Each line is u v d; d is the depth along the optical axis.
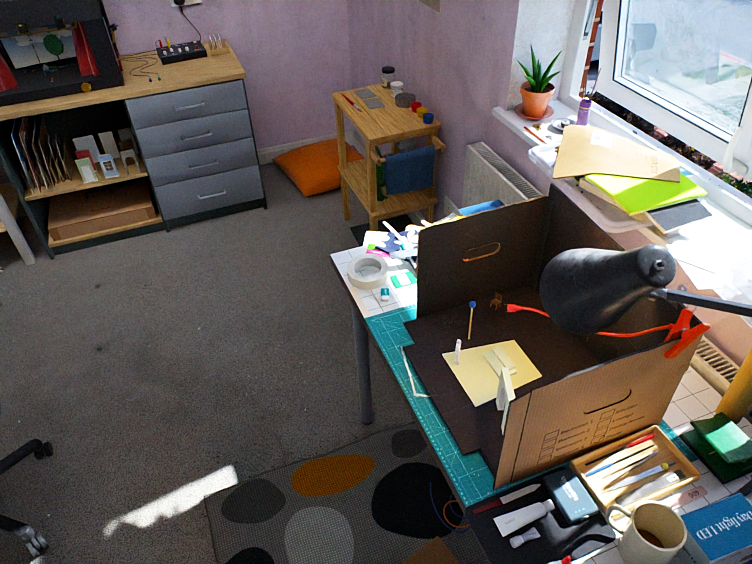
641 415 1.092
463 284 1.383
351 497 1.839
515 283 1.450
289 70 3.183
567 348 1.300
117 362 2.313
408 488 1.855
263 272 2.701
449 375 1.254
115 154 2.848
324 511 1.807
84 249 2.885
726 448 1.046
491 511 1.029
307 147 3.329
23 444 2.039
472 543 1.713
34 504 1.866
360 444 1.974
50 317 2.523
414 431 2.008
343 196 2.891
